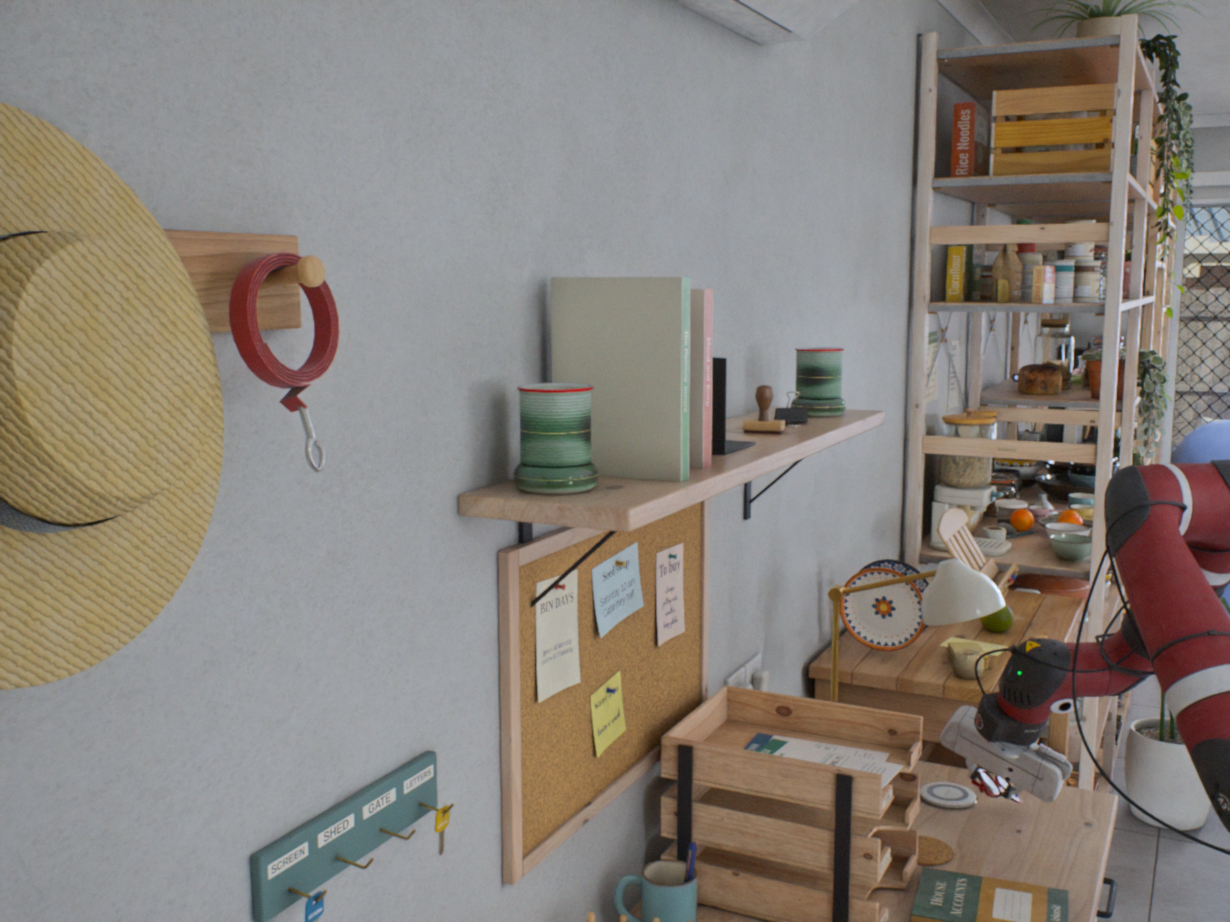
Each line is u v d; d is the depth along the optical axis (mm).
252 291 938
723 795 1916
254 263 954
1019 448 3097
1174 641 1418
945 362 3658
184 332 763
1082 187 3201
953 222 3635
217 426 929
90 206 835
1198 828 3669
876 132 2785
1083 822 2047
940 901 1757
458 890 1374
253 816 1064
